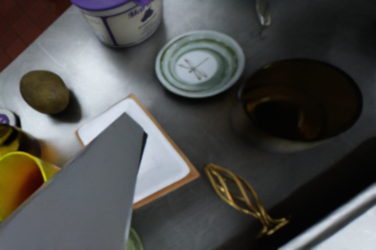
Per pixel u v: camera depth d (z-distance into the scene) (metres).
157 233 0.280
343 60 0.238
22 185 0.336
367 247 0.192
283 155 0.242
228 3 0.317
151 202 0.294
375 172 0.203
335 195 0.213
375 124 0.212
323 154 0.226
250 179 0.251
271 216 0.233
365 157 0.210
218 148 0.275
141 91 0.344
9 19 1.903
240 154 0.262
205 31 0.301
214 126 0.283
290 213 0.214
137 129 0.057
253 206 0.235
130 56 0.370
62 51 0.444
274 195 0.236
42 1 1.764
